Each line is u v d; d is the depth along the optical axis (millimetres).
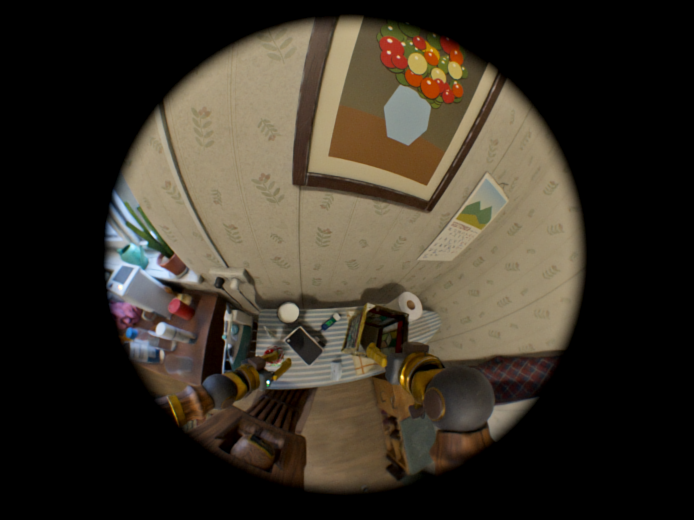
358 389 962
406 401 644
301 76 101
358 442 596
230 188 214
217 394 114
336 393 905
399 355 172
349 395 910
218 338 468
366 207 319
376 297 868
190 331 354
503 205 339
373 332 610
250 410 298
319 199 284
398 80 109
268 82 97
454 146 195
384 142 195
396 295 921
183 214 212
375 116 158
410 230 406
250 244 346
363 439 620
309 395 772
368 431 680
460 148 195
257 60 65
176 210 197
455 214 362
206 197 208
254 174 209
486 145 186
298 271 490
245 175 205
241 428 167
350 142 191
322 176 228
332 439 595
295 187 251
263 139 165
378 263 531
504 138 159
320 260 458
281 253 399
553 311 182
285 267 459
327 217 326
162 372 183
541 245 259
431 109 142
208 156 151
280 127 158
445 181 256
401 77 105
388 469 376
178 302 332
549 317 192
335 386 949
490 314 469
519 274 355
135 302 171
